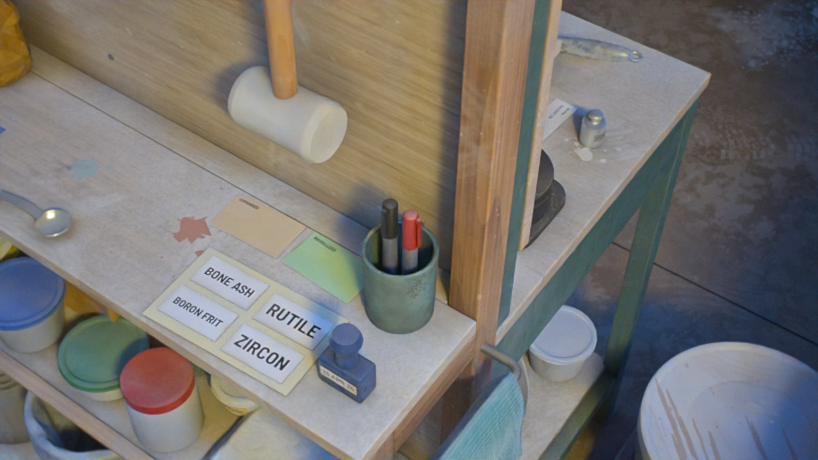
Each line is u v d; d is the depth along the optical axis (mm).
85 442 1870
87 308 1535
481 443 1038
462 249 997
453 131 957
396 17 910
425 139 987
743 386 1639
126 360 1449
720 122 2563
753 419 1602
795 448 1571
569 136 1369
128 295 1072
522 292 1205
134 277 1087
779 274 2262
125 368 1370
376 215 1110
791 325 2177
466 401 1164
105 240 1118
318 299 1070
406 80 952
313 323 1048
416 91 953
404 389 1003
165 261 1101
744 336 2158
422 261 1047
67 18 1236
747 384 1642
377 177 1068
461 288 1037
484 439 1040
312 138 969
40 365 1500
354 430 974
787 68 2692
